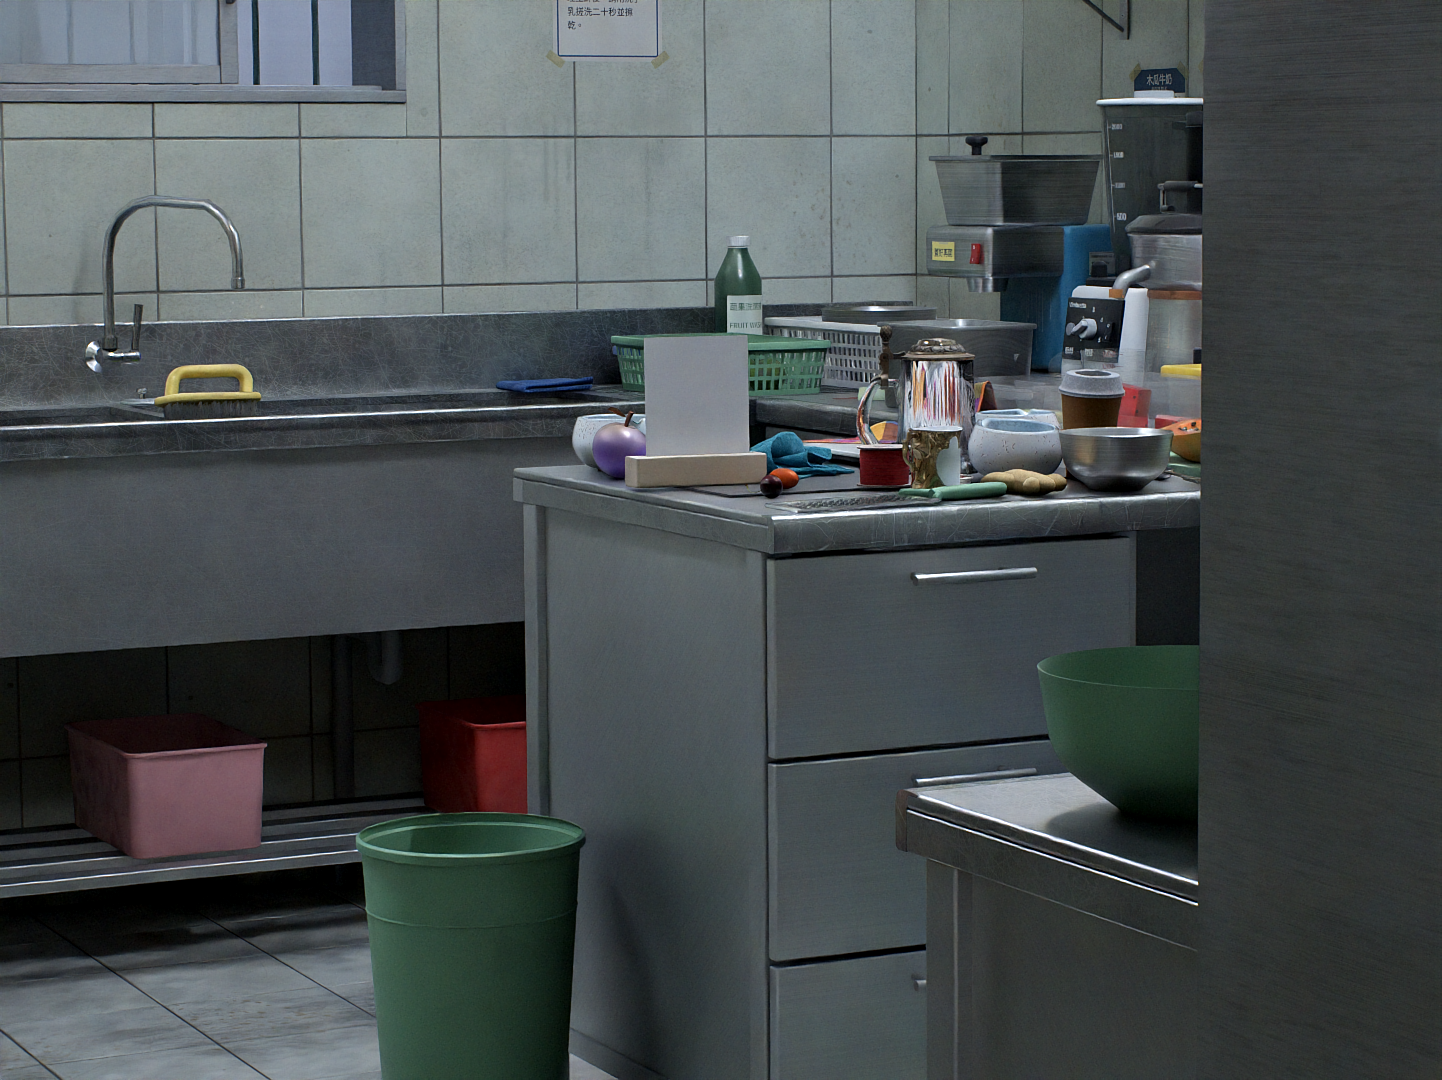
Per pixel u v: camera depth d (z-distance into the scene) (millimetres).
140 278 5808
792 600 3742
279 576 5325
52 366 5728
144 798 5360
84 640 5198
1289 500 1555
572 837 4182
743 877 3855
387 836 4205
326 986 5267
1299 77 1531
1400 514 1484
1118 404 4079
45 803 5818
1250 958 1601
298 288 5934
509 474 5480
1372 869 1515
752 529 3754
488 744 5574
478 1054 4046
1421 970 1488
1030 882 2119
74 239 5752
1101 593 3916
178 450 5211
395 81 5972
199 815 5403
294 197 5915
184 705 5910
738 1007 3884
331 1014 5088
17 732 5785
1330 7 1508
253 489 5294
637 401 5544
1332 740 1536
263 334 5885
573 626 4231
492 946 4027
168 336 5811
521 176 6096
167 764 5369
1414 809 1487
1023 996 2165
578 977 4275
